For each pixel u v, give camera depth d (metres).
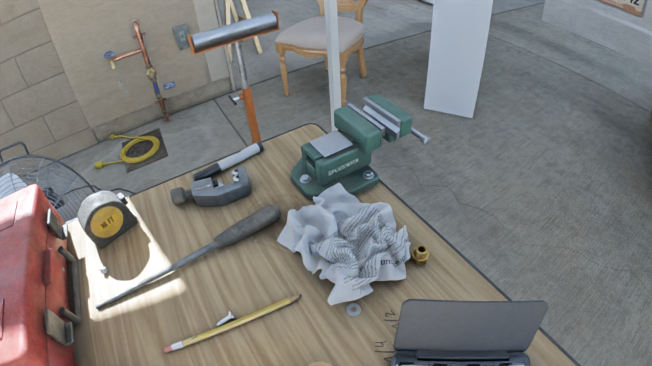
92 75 1.818
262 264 0.430
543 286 1.043
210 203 0.513
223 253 0.448
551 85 2.152
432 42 1.750
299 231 0.441
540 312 0.271
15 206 0.391
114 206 0.456
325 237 0.441
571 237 1.181
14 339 0.239
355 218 0.450
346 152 0.505
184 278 0.418
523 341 0.286
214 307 0.384
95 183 1.716
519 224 1.280
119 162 1.849
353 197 0.494
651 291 0.892
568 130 1.733
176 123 2.122
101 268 0.421
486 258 1.182
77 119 1.891
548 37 2.900
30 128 1.738
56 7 1.514
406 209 0.482
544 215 1.294
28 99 1.655
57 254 0.409
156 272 0.426
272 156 0.603
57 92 1.742
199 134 1.998
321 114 2.053
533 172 1.505
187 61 2.105
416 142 1.771
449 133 1.807
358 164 0.529
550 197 1.367
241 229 0.454
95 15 1.660
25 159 1.798
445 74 1.823
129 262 0.440
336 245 0.408
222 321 0.362
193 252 0.437
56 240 0.425
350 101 2.144
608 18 1.260
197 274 0.422
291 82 2.411
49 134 1.827
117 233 0.473
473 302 0.281
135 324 0.364
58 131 1.854
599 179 1.402
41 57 1.594
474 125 1.846
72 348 0.323
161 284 0.411
